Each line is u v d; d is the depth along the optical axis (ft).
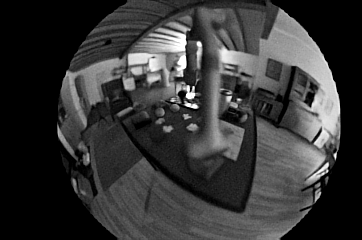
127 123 1.379
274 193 1.726
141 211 1.268
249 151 1.053
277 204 1.242
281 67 4.045
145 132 1.238
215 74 0.471
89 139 2.763
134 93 11.636
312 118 2.874
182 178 0.740
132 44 5.396
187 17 3.097
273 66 4.527
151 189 2.080
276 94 5.666
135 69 13.748
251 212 1.390
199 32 0.365
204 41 0.387
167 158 0.920
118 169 2.252
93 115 5.450
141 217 1.071
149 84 13.340
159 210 1.508
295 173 2.061
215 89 0.507
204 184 0.701
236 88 14.279
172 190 2.217
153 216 1.260
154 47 10.336
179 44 10.916
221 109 1.640
